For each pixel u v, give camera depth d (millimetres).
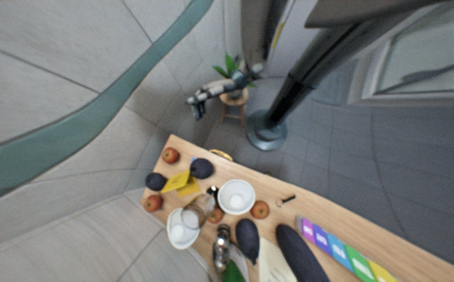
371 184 918
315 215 300
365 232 287
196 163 328
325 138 1090
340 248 263
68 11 207
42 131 218
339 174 954
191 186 384
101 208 324
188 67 525
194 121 845
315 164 1013
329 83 1337
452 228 849
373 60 1252
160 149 572
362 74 1257
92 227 284
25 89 199
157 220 351
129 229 293
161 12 304
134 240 277
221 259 218
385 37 1289
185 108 667
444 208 876
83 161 267
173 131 637
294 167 1045
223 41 718
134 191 440
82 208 317
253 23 164
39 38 196
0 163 215
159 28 308
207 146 1263
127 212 333
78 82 221
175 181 340
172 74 450
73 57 212
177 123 647
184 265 272
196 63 569
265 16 157
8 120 202
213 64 750
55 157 239
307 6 804
